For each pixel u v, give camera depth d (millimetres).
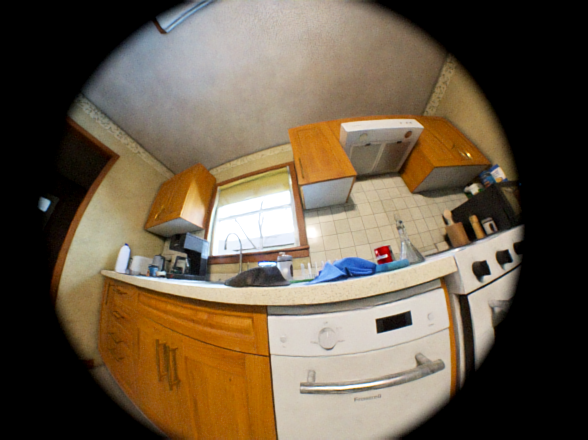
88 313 428
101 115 549
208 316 322
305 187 760
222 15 313
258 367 233
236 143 1366
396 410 102
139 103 673
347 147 734
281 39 507
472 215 441
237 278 328
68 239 401
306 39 504
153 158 1258
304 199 881
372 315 212
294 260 887
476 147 450
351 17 320
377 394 136
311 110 1061
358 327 211
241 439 135
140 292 435
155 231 1200
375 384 121
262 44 533
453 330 138
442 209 679
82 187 1193
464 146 494
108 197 757
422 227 697
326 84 820
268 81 801
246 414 179
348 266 325
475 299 116
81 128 405
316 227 932
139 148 1052
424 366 107
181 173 1291
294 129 994
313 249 877
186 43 416
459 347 112
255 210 1225
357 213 886
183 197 1051
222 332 294
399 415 93
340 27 398
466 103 378
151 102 714
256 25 408
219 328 302
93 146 575
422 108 815
